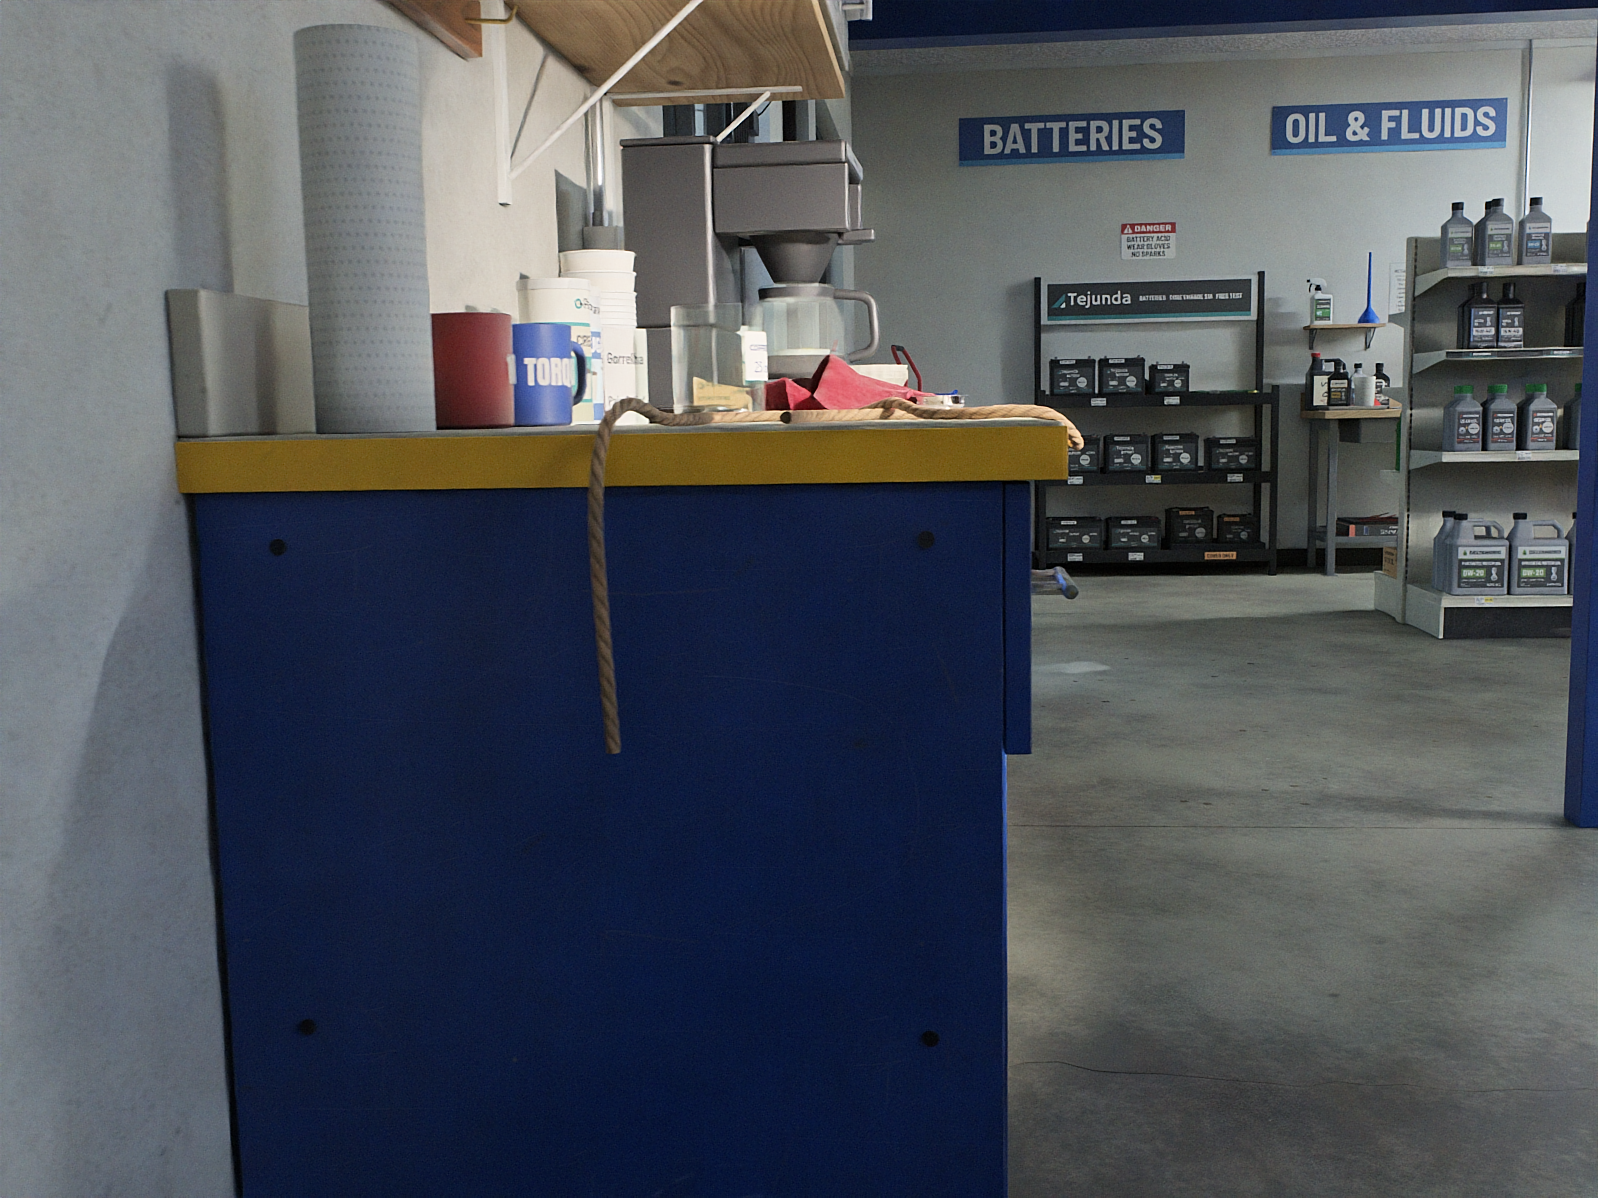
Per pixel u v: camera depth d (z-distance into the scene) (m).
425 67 1.562
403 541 1.050
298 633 1.066
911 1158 1.072
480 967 1.084
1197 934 2.661
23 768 0.876
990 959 1.049
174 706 1.047
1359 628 6.198
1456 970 2.469
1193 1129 1.946
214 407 1.055
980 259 8.539
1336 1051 2.171
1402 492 6.268
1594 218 3.168
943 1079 1.063
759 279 4.663
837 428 1.009
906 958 1.054
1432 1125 1.944
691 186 1.940
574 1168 1.097
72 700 0.926
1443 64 8.186
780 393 1.594
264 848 1.088
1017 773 3.858
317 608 1.062
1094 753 4.063
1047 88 8.391
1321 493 8.525
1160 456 8.175
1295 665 5.358
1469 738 4.153
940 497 1.012
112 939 0.968
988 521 1.011
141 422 1.007
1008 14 6.425
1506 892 2.854
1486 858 3.067
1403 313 6.298
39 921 0.891
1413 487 6.242
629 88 2.333
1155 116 8.350
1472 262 5.809
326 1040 1.102
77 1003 0.929
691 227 1.946
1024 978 2.472
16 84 0.875
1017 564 1.015
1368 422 7.945
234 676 1.074
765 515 1.025
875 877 1.049
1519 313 5.813
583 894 1.070
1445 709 4.547
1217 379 8.500
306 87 1.072
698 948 1.067
